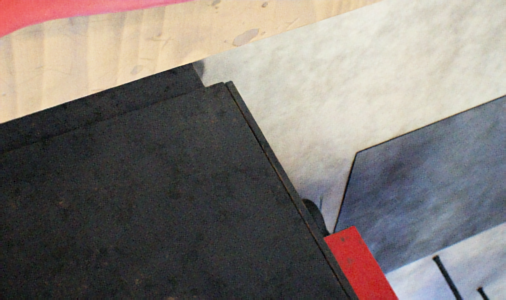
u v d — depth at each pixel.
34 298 1.641
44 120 1.876
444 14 2.317
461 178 3.131
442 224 3.374
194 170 1.814
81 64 0.403
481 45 2.518
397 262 3.464
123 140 1.840
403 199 3.051
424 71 2.488
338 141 2.571
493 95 2.778
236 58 2.074
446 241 3.525
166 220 1.748
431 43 2.395
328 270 1.715
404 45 2.344
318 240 1.751
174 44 0.420
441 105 2.679
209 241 1.730
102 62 0.408
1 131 1.854
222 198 1.784
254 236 1.743
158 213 1.755
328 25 2.134
